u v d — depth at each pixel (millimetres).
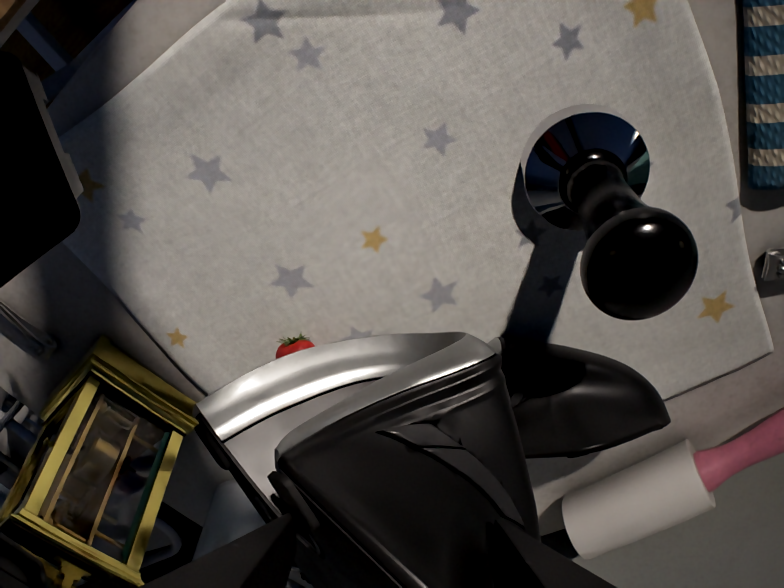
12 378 393
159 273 305
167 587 84
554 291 276
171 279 306
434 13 199
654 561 371
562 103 213
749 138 201
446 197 252
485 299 286
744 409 314
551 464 373
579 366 261
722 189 220
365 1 199
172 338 334
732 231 232
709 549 344
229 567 93
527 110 219
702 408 319
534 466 376
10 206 110
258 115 238
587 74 203
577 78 205
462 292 286
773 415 289
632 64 196
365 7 201
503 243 263
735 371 294
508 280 277
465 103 221
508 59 206
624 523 334
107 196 276
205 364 345
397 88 222
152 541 524
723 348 280
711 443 339
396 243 272
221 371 348
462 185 247
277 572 108
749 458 295
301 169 253
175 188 268
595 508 350
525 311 288
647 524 326
